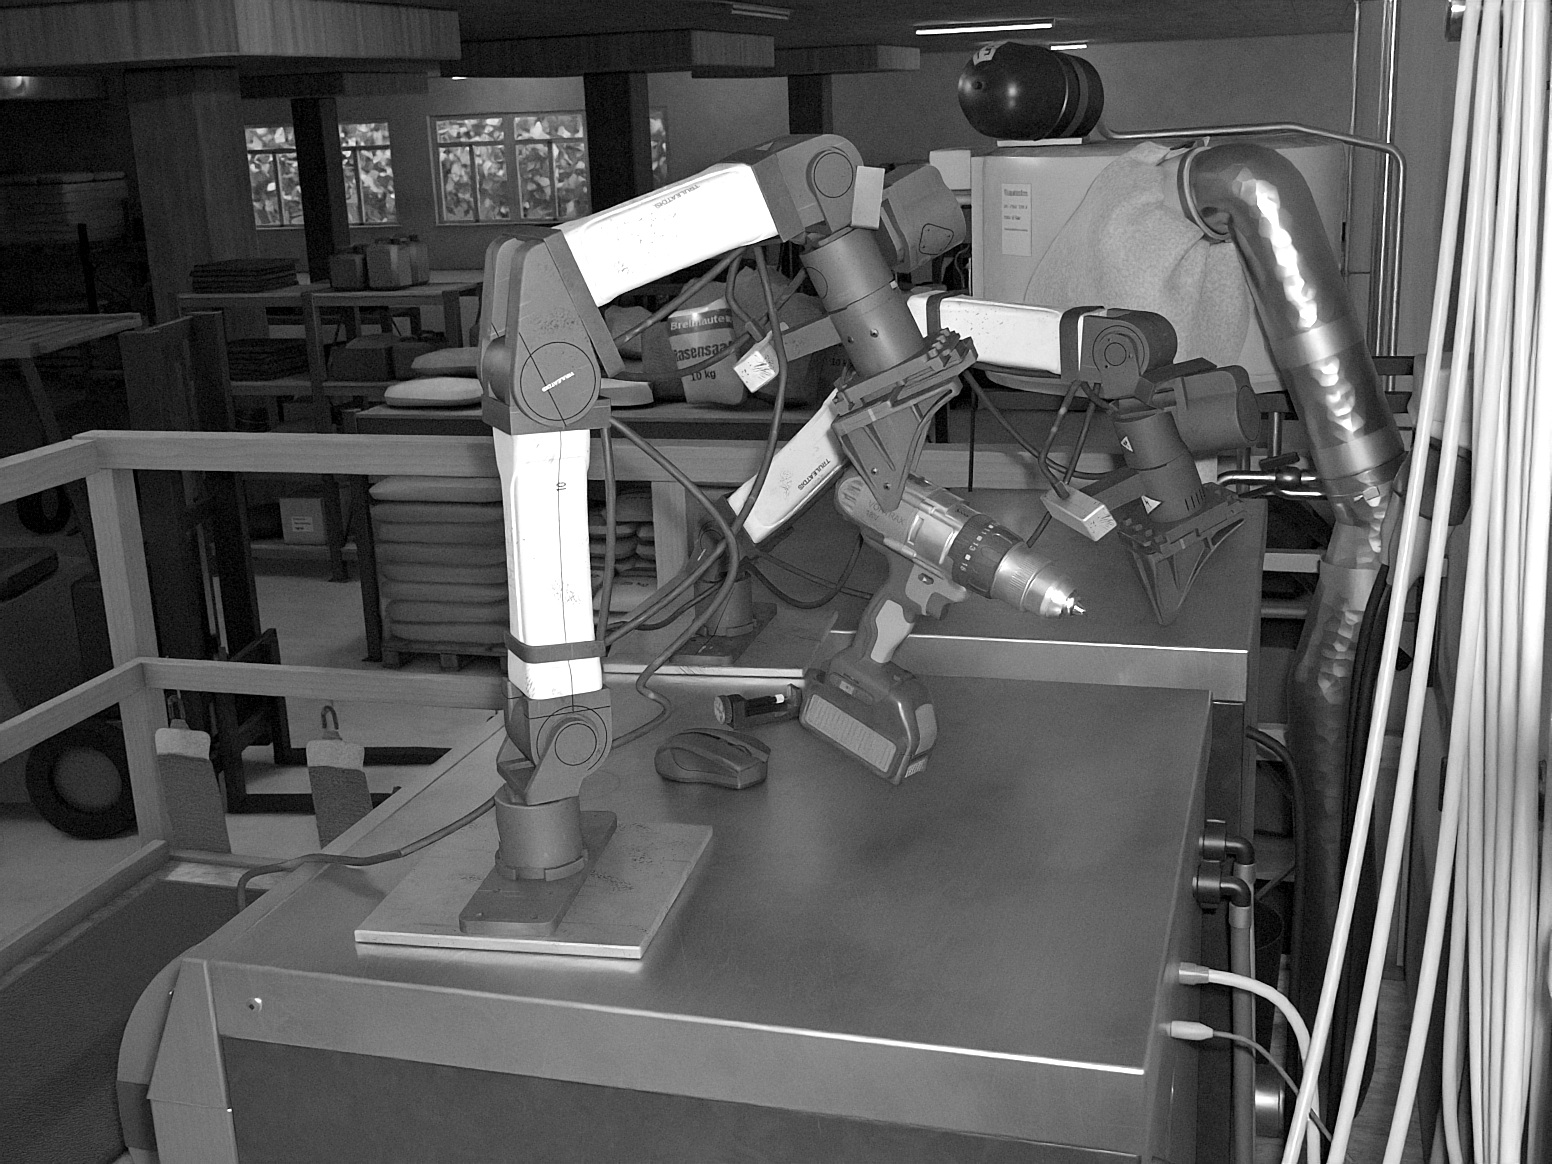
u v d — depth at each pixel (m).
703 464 3.332
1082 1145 1.065
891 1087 1.093
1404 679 3.059
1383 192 3.155
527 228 1.216
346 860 1.369
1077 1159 1.073
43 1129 2.871
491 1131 1.198
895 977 1.162
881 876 1.314
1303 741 2.142
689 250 1.233
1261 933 2.840
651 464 3.363
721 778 1.496
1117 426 1.545
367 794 3.741
